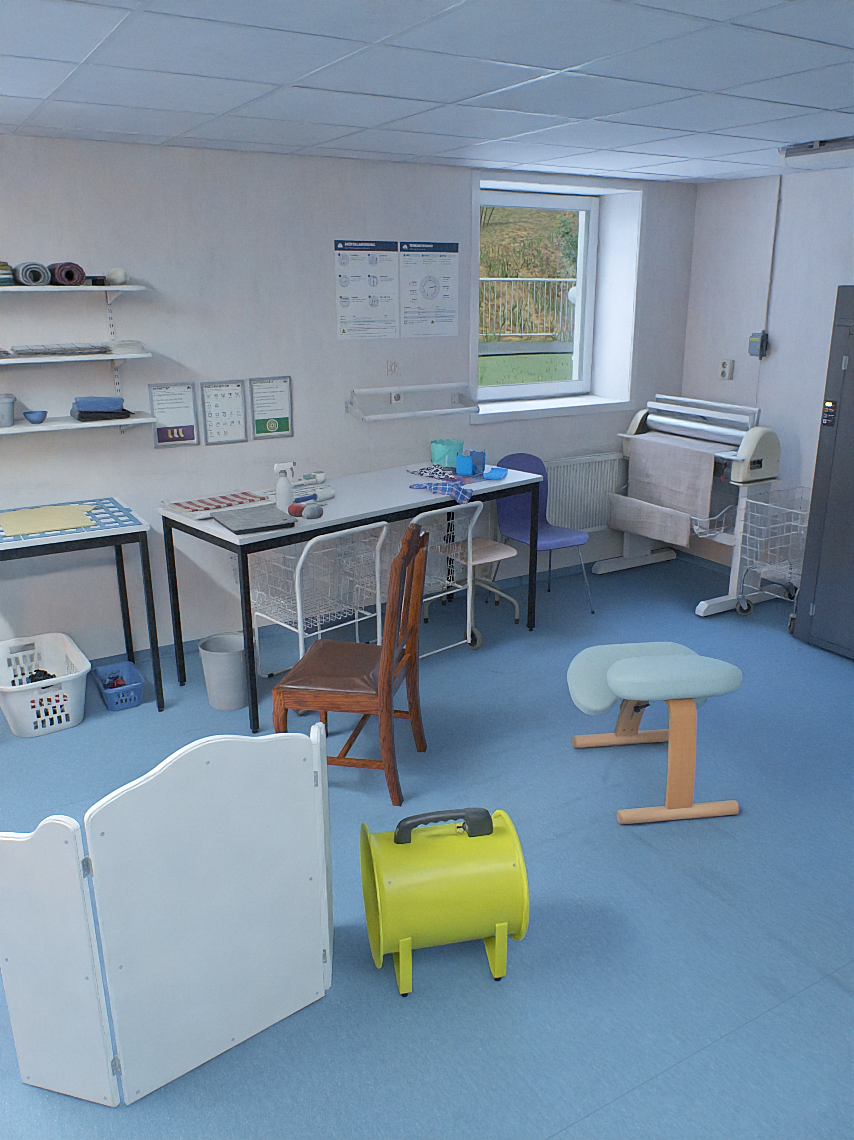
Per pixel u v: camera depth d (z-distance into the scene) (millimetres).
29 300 3893
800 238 5064
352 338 4704
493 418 5269
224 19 2086
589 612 5258
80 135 3728
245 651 3741
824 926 2692
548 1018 2357
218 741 2022
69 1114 2081
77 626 4366
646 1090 2145
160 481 4389
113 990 2001
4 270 3604
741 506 5121
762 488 5134
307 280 4503
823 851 3048
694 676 3106
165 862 2009
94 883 1919
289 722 3948
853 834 3141
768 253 5259
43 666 4249
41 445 4070
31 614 4241
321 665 3371
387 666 3152
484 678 4385
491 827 2470
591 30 2181
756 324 5411
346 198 4495
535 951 2595
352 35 2226
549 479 5503
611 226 5662
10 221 3778
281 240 4384
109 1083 2073
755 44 2304
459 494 4328
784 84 2771
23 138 3723
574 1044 2276
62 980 2010
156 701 4035
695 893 2840
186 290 4217
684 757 3163
